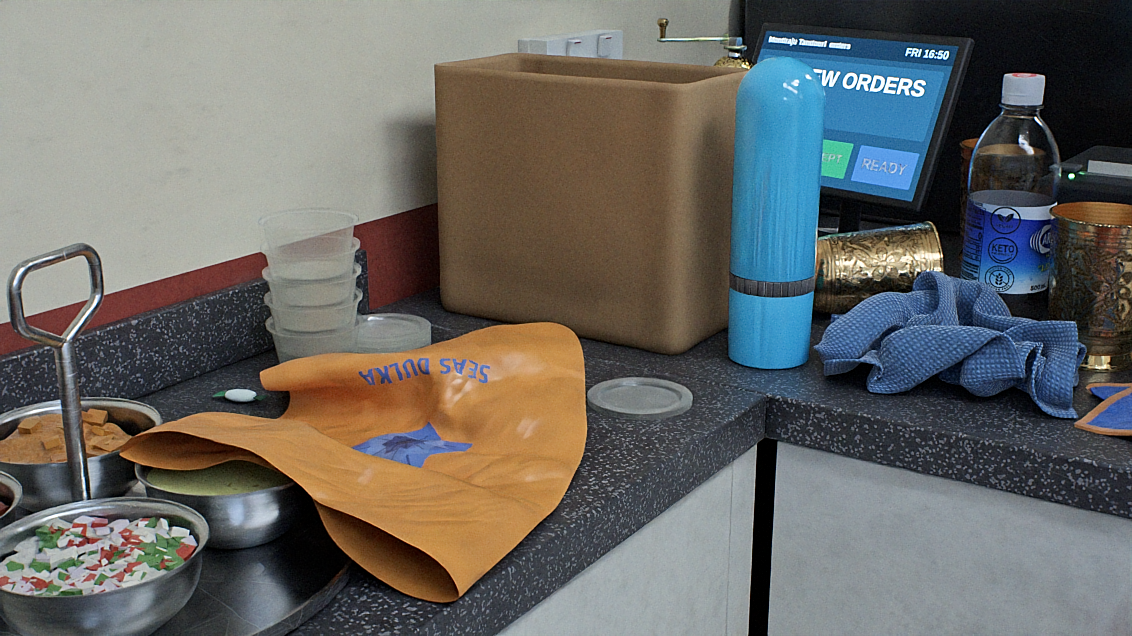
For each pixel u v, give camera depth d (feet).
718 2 5.565
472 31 4.205
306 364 3.061
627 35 4.996
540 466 2.760
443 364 3.012
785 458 3.362
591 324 3.687
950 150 5.231
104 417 2.752
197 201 3.376
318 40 3.642
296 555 2.436
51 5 2.935
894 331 3.416
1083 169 4.004
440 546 2.319
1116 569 2.975
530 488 2.704
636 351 3.620
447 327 3.824
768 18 5.502
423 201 4.138
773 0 5.471
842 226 4.585
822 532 3.358
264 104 3.514
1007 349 3.140
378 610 2.279
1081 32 4.864
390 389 3.049
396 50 3.918
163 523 2.251
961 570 3.178
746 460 3.342
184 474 2.505
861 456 3.206
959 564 3.177
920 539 3.216
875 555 3.293
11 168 2.918
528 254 3.740
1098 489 2.915
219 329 3.448
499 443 2.910
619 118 3.473
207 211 3.409
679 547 3.086
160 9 3.183
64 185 3.038
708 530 3.208
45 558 2.187
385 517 2.352
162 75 3.219
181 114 3.287
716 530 3.248
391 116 3.947
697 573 3.195
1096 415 3.136
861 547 3.308
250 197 3.526
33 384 3.001
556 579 2.573
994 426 3.101
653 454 2.935
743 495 3.362
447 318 3.908
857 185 4.295
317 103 3.678
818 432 3.252
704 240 3.603
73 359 2.316
